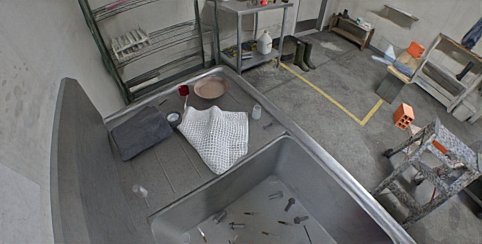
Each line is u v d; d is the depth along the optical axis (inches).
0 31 7.52
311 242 25.22
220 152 21.27
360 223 18.53
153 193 19.00
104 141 21.20
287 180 30.47
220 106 27.64
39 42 13.62
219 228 27.41
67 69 20.69
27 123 8.98
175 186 19.68
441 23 66.36
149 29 63.46
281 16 100.28
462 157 25.71
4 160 5.88
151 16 60.36
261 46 83.90
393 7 81.09
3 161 5.78
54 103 14.23
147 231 16.12
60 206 8.30
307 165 23.67
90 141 16.53
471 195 39.21
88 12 44.58
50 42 16.60
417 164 34.89
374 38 111.89
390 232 14.98
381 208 16.35
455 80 66.26
